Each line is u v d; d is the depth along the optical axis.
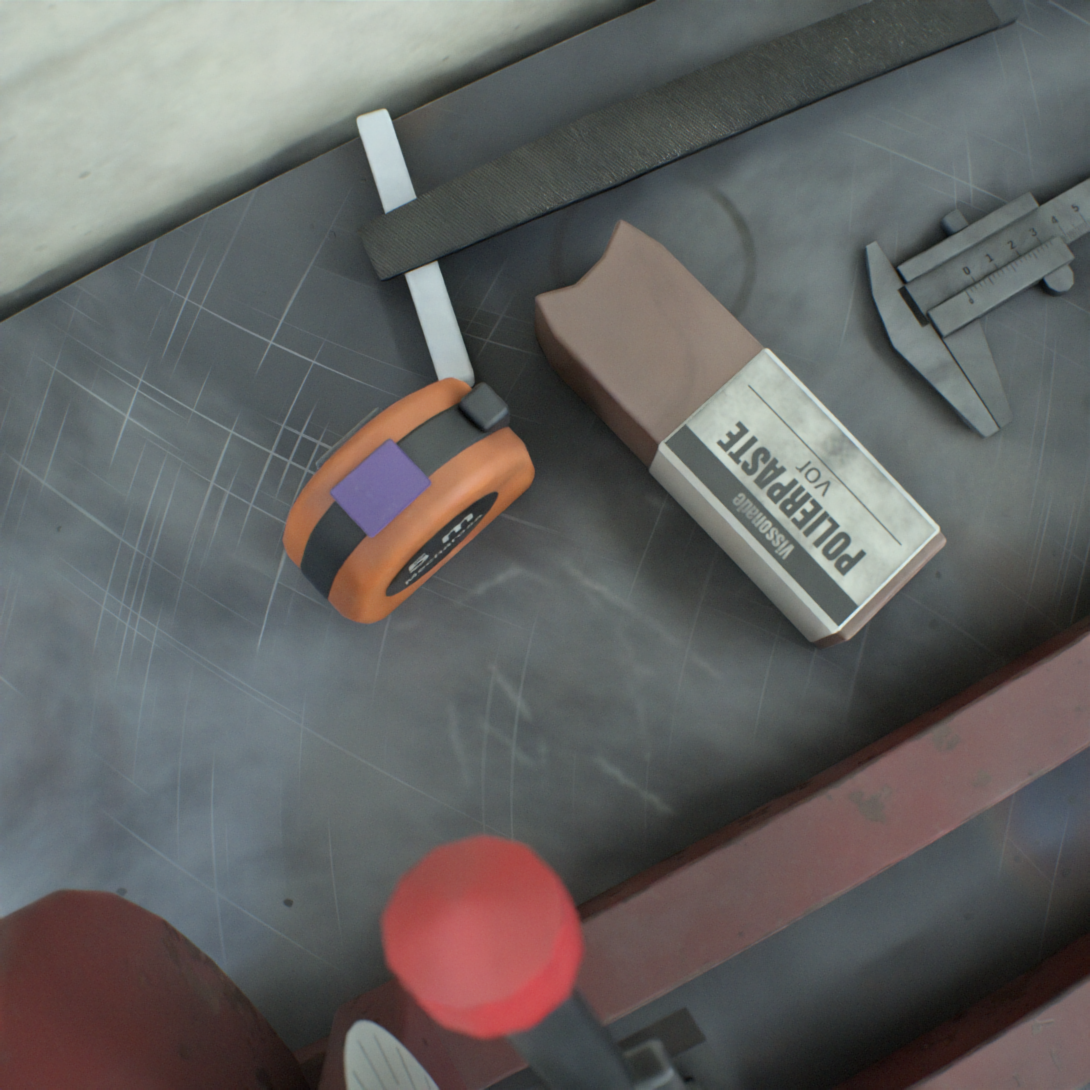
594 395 0.426
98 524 0.438
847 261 0.455
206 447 0.442
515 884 0.156
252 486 0.440
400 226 0.438
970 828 0.427
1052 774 0.429
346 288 0.451
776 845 0.386
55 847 0.422
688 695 0.432
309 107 0.458
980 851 0.426
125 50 0.372
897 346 0.443
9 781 0.425
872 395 0.448
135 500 0.439
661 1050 0.212
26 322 0.448
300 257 0.452
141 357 0.446
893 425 0.446
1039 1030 0.378
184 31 0.379
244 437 0.443
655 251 0.416
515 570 0.437
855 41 0.449
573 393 0.446
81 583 0.435
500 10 0.459
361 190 0.456
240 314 0.449
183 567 0.436
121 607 0.434
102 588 0.435
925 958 0.420
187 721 0.429
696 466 0.405
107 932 0.285
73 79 0.372
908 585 0.438
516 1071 0.377
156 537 0.437
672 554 0.439
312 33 0.415
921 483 0.443
